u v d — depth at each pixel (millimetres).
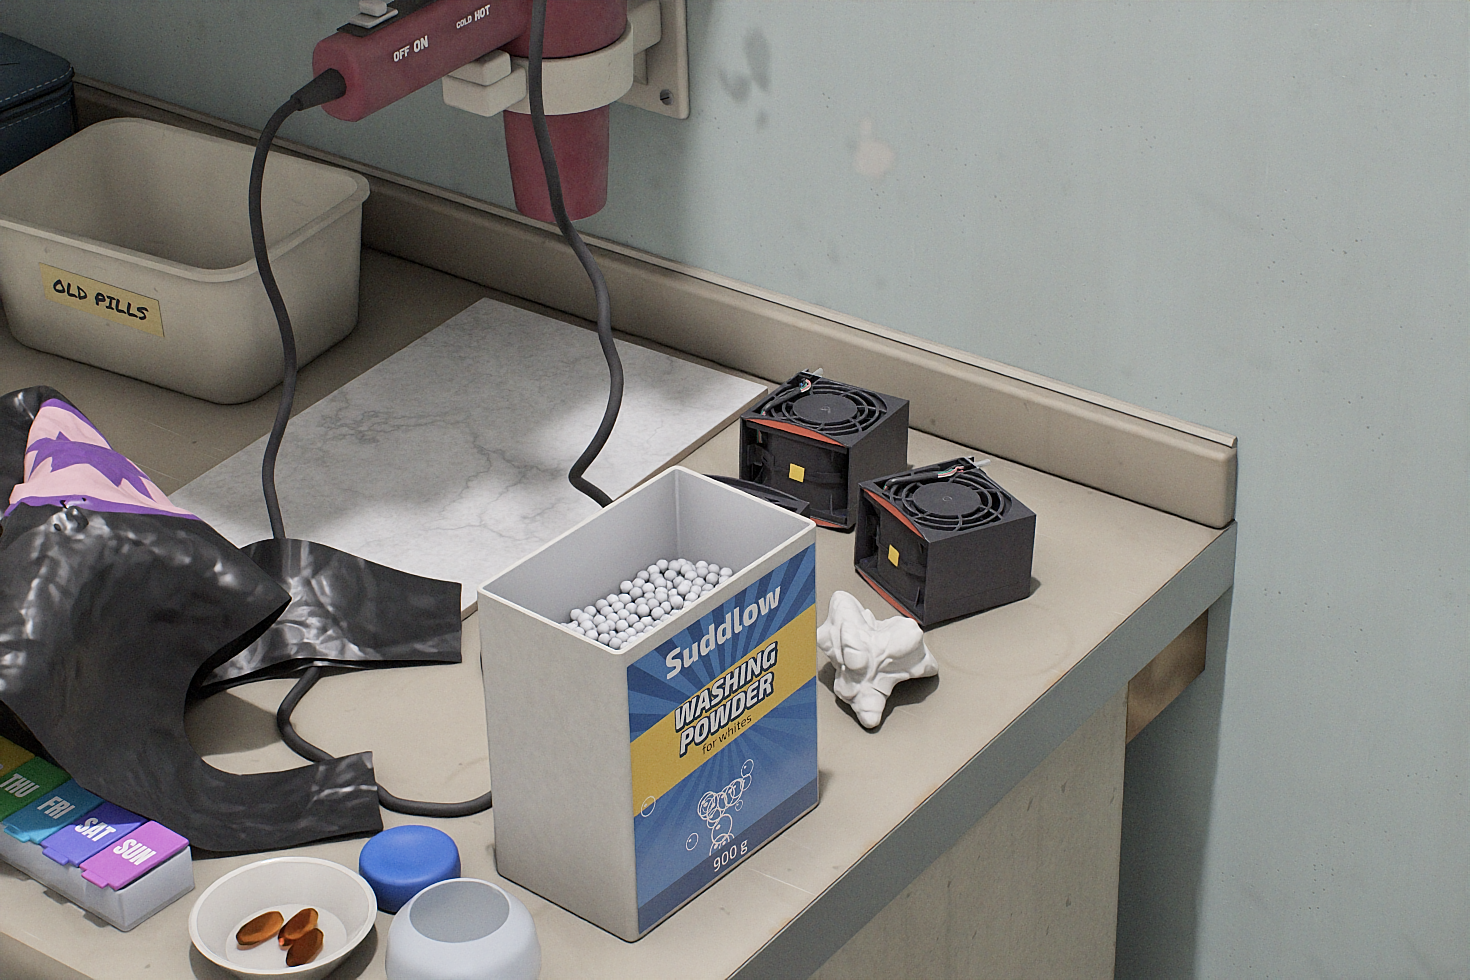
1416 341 1578
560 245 1879
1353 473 1634
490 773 1419
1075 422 1706
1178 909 1836
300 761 1524
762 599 1394
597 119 1722
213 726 1550
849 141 1736
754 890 1434
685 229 1835
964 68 1669
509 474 1732
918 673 1542
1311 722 1720
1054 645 1594
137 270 1786
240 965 1367
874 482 1631
